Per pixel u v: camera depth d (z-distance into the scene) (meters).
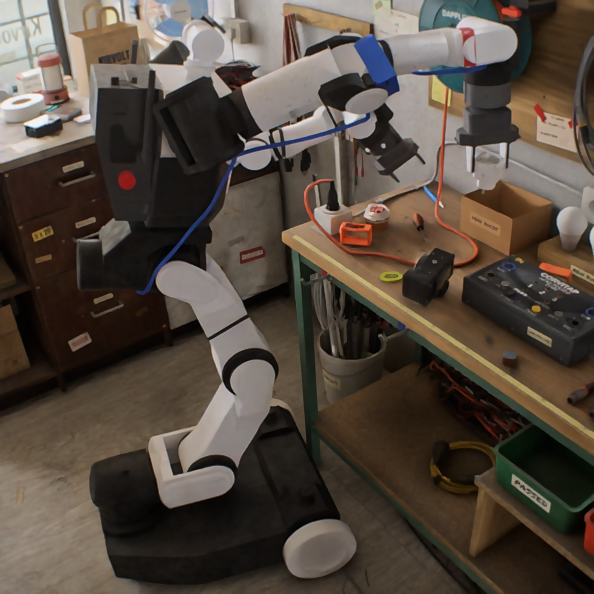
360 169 2.422
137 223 1.569
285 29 2.375
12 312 2.607
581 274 1.620
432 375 2.345
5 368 2.648
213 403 1.967
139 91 1.342
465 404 2.246
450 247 1.799
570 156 1.659
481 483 1.618
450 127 1.990
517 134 1.376
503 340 1.480
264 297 3.174
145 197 1.460
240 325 1.757
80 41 2.550
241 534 1.943
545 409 1.305
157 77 1.426
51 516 2.232
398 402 2.304
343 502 2.234
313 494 1.957
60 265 2.483
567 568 1.710
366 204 2.015
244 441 1.961
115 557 1.904
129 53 2.670
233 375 1.784
